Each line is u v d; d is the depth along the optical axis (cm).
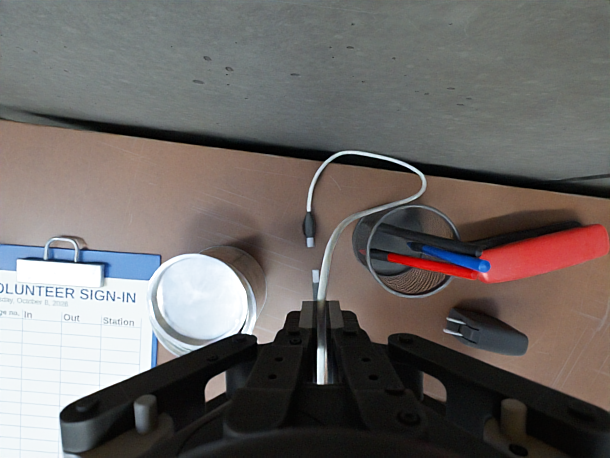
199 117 34.7
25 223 41.0
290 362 9.2
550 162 33.7
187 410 9.8
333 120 29.0
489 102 20.3
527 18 12.1
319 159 52.6
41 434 42.0
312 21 14.1
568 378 39.9
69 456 7.9
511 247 33.7
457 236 29.7
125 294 40.6
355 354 9.6
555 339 39.6
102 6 15.2
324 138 36.7
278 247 40.1
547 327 39.6
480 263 25.3
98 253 40.6
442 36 13.9
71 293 40.8
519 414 7.8
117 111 37.2
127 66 22.5
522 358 39.9
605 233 34.7
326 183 39.5
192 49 18.5
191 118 35.7
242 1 13.4
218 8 14.1
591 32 12.4
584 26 12.1
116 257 40.5
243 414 6.7
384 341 40.3
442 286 30.0
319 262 40.1
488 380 9.0
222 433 7.4
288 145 44.0
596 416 7.5
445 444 6.9
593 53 13.7
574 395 39.9
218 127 38.5
